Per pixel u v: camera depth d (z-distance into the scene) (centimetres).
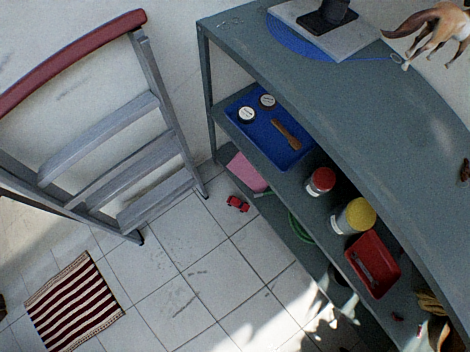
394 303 61.4
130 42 44.1
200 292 104.9
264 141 78.9
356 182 37.4
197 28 49.6
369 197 36.4
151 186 108.8
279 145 78.6
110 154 70.2
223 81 79.3
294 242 105.0
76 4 29.4
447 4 19.2
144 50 38.2
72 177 64.8
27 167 45.1
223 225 116.4
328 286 98.2
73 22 31.7
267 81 42.1
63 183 63.6
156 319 99.1
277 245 113.8
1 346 81.7
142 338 95.2
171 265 108.7
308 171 76.0
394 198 35.0
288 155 77.5
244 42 45.5
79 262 105.1
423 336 56.6
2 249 103.5
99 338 93.1
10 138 38.8
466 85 38.2
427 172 36.9
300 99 40.8
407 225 33.4
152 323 98.3
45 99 39.6
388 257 64.7
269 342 97.2
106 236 111.6
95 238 110.9
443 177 36.8
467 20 19.4
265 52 44.7
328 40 45.2
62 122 47.5
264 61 43.7
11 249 104.3
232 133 79.8
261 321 100.9
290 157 77.3
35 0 23.6
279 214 109.3
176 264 109.0
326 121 39.4
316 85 42.2
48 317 92.9
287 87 41.6
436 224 33.5
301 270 109.8
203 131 99.8
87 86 45.4
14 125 37.6
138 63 50.3
